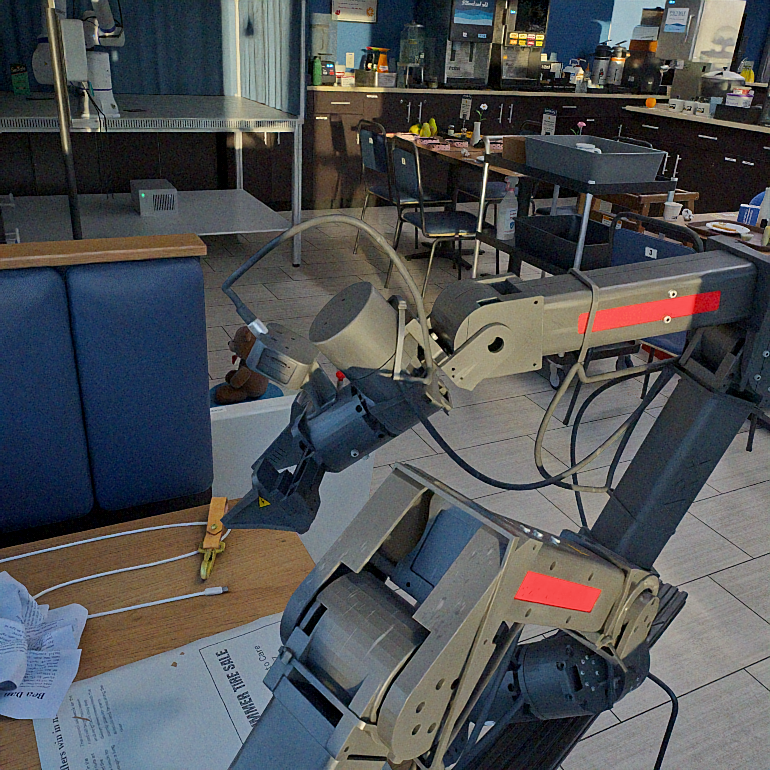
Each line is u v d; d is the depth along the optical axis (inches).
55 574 34.87
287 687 13.98
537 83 253.58
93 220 174.02
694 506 96.47
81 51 115.44
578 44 283.17
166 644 31.38
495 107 248.50
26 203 185.26
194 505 61.31
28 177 198.12
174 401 54.00
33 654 29.06
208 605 33.61
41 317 47.60
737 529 92.37
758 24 318.41
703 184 200.51
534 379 129.59
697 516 94.44
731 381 24.58
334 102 222.09
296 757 13.48
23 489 51.63
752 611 78.96
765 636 75.68
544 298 21.85
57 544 36.83
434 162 246.85
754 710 67.08
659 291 22.47
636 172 115.12
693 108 203.29
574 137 129.77
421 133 183.86
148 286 49.89
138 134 205.77
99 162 204.31
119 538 37.53
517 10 238.32
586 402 31.99
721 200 196.20
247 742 14.16
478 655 14.00
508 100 249.59
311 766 13.26
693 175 202.98
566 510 93.96
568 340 22.46
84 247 49.03
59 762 26.13
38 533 56.14
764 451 110.91
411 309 158.55
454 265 187.20
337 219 20.25
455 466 101.98
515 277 23.04
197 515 39.64
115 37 163.70
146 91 196.53
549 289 22.40
